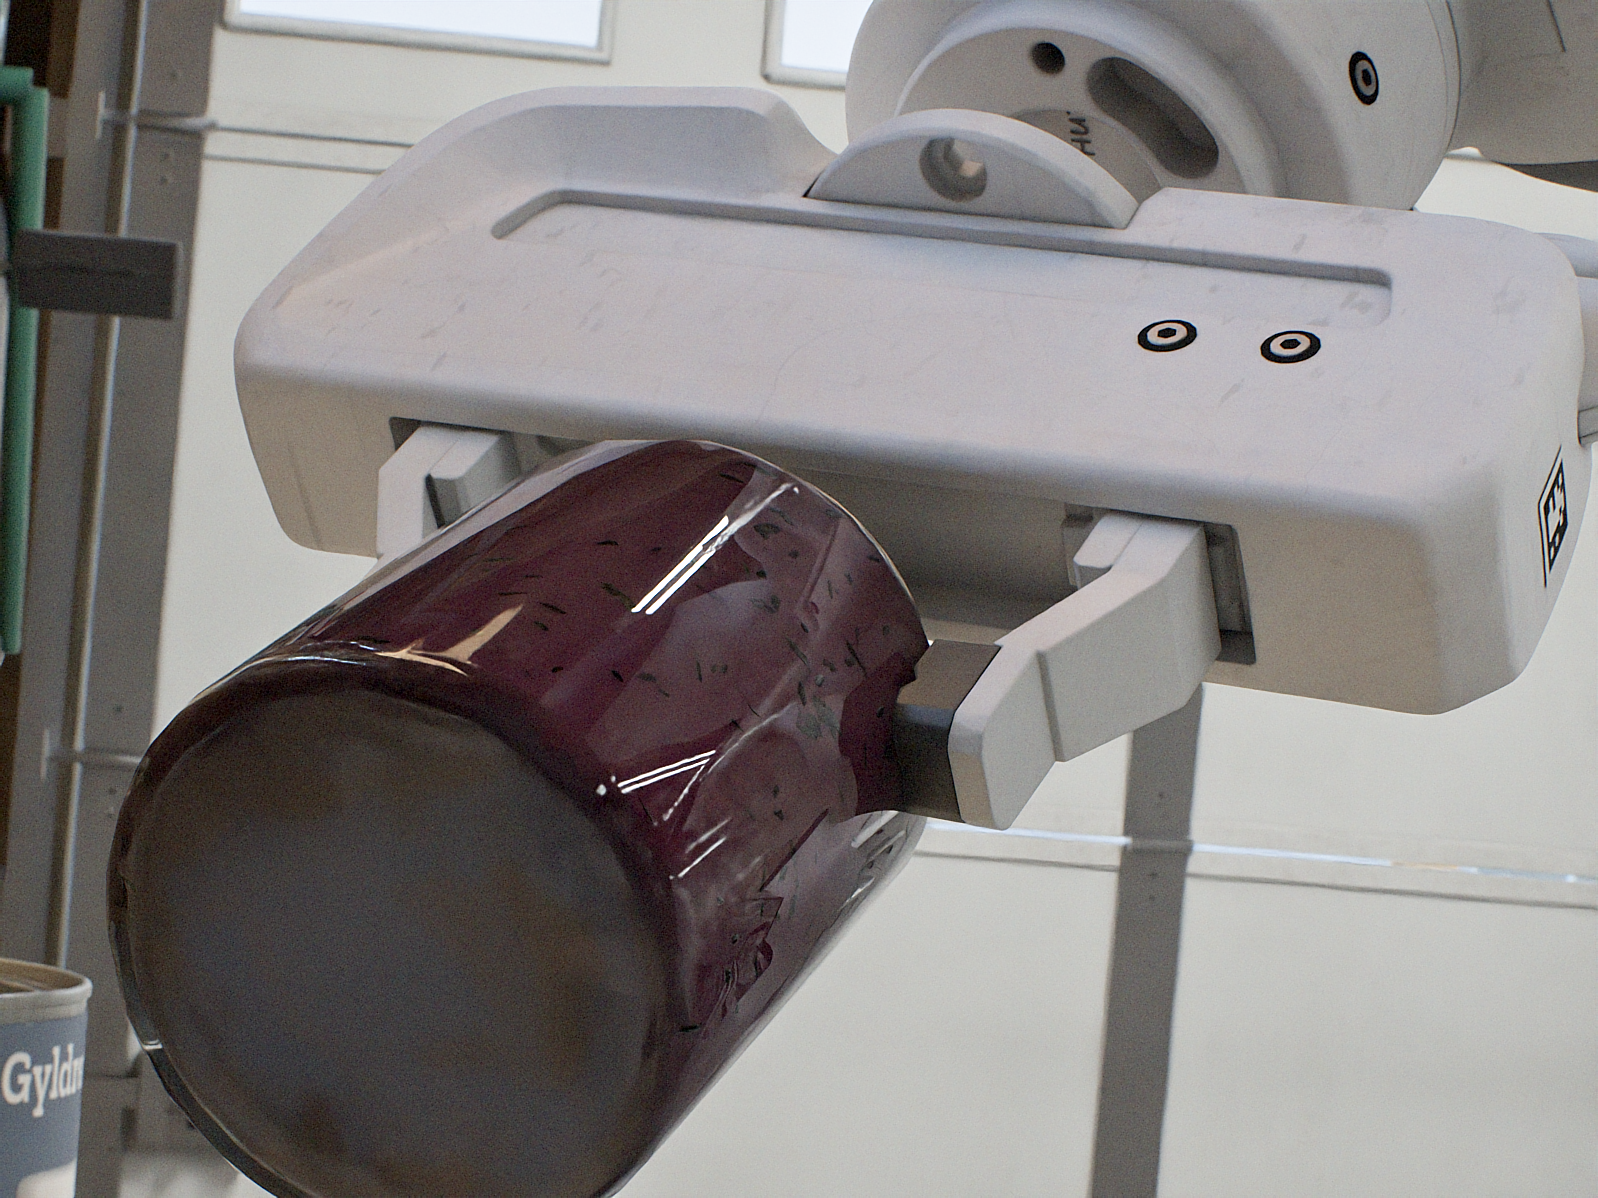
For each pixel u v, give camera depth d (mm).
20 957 3395
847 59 3490
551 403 586
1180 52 616
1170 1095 3568
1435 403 541
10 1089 995
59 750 3413
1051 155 593
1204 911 3563
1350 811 3575
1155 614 536
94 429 3473
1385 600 534
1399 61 632
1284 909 3572
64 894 3489
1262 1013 3574
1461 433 534
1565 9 651
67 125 3374
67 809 3486
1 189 3592
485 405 592
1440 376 545
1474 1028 3598
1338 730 3570
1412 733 3578
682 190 625
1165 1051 3560
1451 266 567
